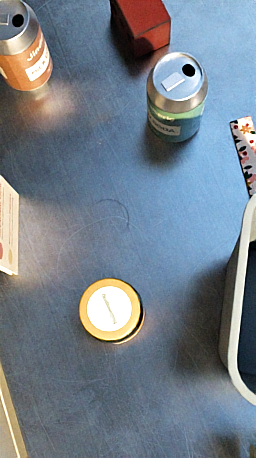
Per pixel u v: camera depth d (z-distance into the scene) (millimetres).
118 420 612
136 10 656
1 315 642
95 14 715
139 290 640
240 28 701
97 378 622
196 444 603
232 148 670
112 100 690
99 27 711
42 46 632
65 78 699
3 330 638
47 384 623
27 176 675
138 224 656
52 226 661
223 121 677
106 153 676
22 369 628
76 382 622
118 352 627
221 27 703
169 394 615
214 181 662
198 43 700
